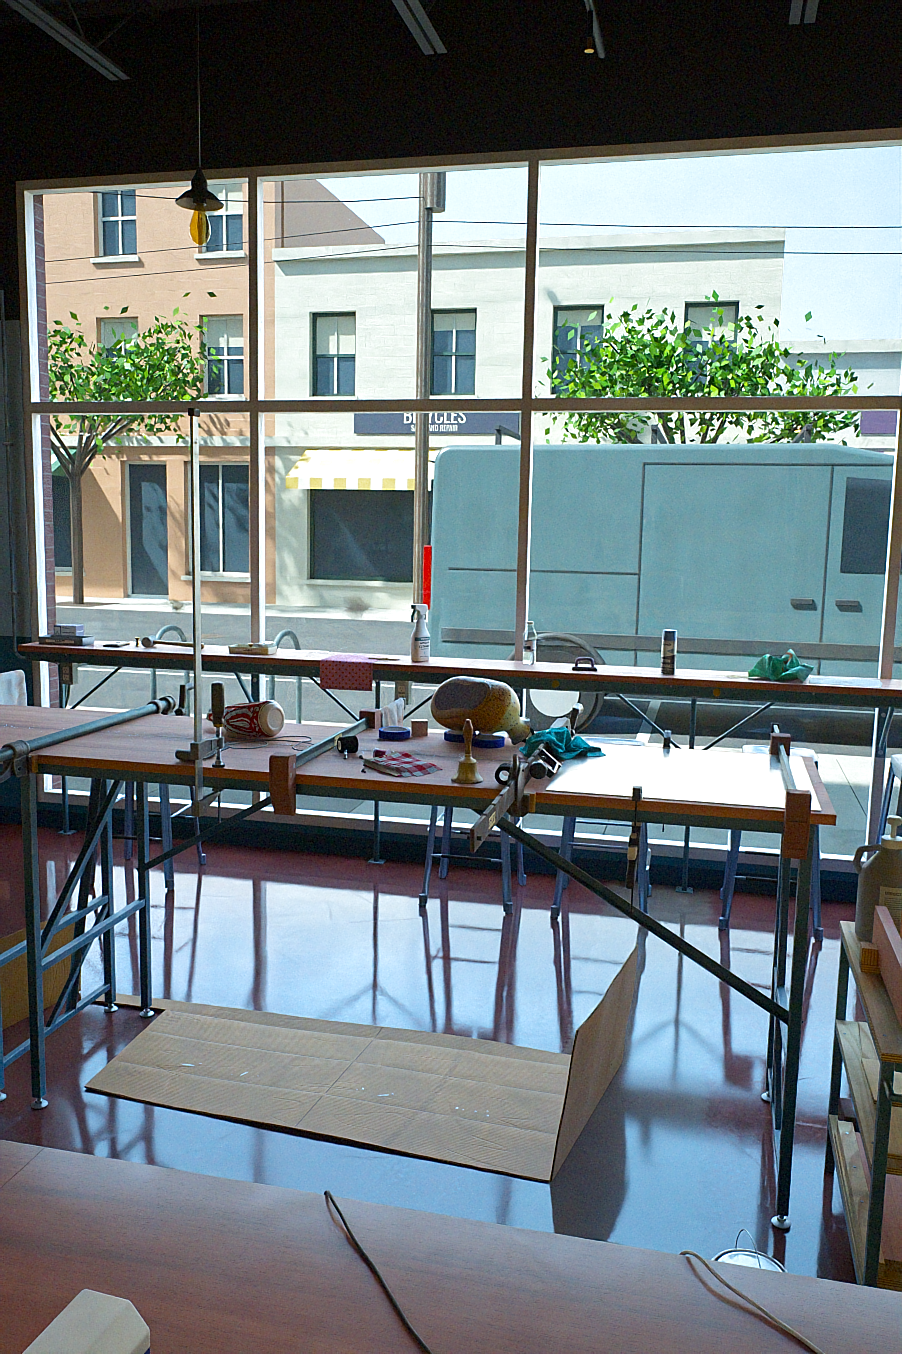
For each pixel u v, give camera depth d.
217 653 5.389
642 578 8.904
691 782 2.822
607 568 8.959
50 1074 3.387
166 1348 0.830
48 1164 1.064
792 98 4.735
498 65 5.003
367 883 5.252
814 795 2.708
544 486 8.992
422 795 2.775
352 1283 0.906
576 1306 0.884
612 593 8.977
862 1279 2.271
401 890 5.161
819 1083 3.427
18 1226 0.970
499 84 5.013
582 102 4.939
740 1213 2.765
